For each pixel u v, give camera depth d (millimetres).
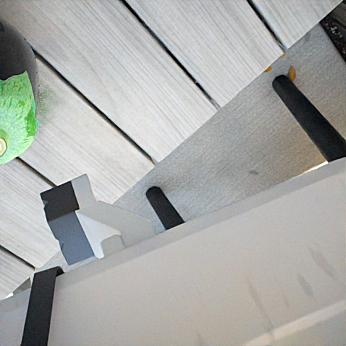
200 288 129
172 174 1381
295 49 1307
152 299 130
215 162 1400
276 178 1481
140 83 604
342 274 123
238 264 131
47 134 603
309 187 143
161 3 568
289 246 132
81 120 606
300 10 616
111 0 553
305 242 131
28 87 444
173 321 124
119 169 649
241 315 121
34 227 656
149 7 567
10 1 528
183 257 136
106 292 134
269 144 1420
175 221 1280
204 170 1403
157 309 127
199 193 1434
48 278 141
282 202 142
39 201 640
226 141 1379
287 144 1436
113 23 564
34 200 638
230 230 139
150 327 124
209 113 647
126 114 617
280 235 135
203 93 634
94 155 631
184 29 588
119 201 1376
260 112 1365
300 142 1445
